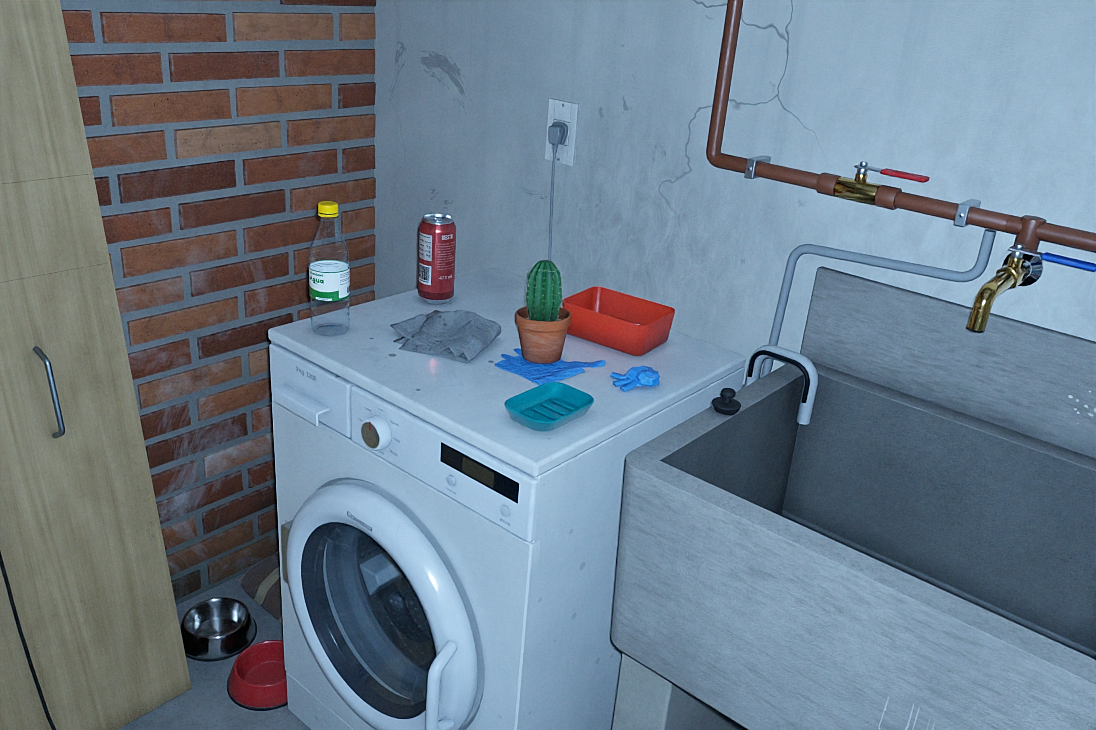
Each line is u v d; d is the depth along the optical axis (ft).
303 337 4.919
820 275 4.918
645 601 4.037
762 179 5.065
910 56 4.397
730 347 5.482
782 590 3.529
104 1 5.297
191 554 6.985
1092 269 3.870
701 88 5.164
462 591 4.506
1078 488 4.217
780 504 5.226
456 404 4.332
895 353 4.758
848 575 3.315
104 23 5.306
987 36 4.161
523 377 4.669
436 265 5.412
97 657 5.704
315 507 4.866
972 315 3.891
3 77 4.787
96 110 5.428
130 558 5.762
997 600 4.585
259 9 6.041
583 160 5.837
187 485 6.755
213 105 5.973
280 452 5.261
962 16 4.206
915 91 4.424
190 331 6.405
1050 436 4.366
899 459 4.746
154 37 5.545
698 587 3.808
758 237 5.173
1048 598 4.421
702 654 3.902
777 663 3.647
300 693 5.906
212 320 6.481
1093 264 3.892
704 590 3.791
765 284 5.221
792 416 4.970
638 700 4.494
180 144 5.881
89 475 5.477
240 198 6.338
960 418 4.546
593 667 4.913
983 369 4.489
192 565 7.029
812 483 5.110
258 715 6.092
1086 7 3.888
